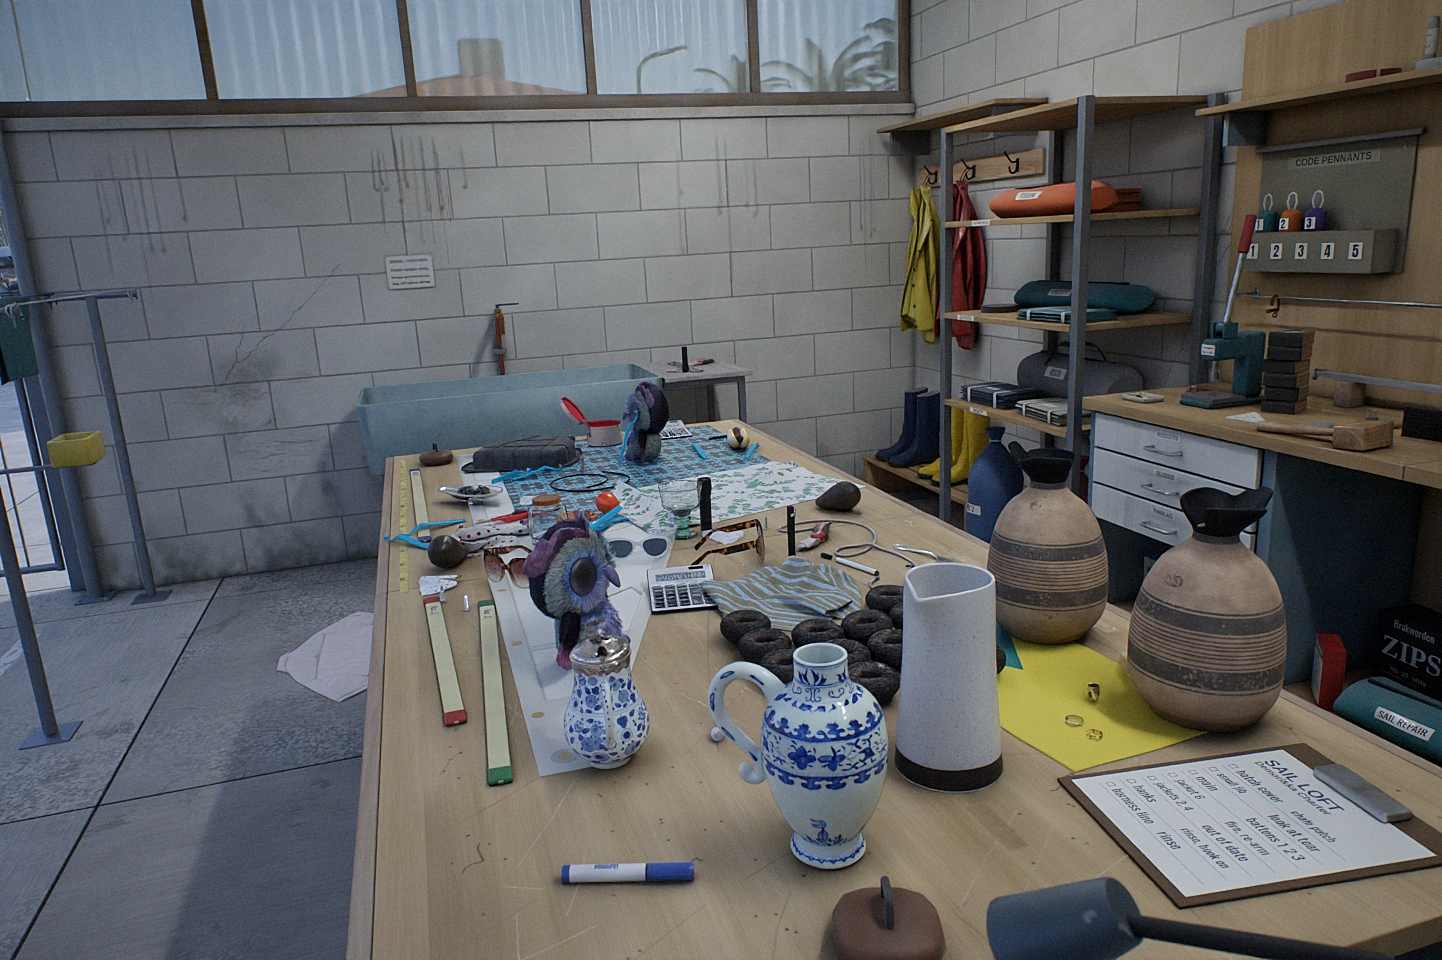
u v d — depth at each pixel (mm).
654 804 1126
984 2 4391
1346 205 2805
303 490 4602
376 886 1007
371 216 4432
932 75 4878
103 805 2697
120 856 2450
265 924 2169
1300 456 2412
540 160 4595
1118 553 3304
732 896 962
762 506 2323
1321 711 1252
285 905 2229
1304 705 1270
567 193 4664
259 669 3526
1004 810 1078
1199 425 2714
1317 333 2954
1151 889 939
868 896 893
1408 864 949
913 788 1130
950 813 1078
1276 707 1267
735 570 1897
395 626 1707
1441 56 2512
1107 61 3696
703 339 5021
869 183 5105
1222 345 2874
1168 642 1182
